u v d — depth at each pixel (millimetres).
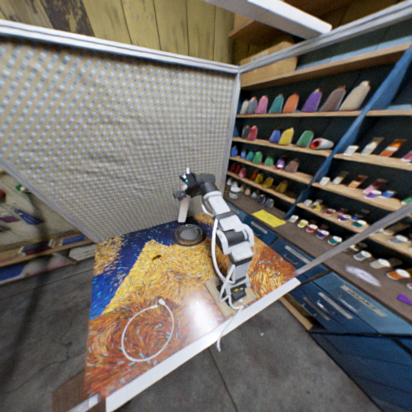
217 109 582
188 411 758
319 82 664
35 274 1352
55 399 662
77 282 1347
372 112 484
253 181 1166
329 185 712
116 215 738
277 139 873
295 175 838
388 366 618
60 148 457
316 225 940
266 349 967
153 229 896
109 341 443
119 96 431
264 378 858
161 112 506
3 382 834
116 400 352
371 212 690
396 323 531
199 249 761
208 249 762
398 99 508
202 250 756
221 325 482
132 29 725
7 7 560
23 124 389
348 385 838
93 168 538
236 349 965
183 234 858
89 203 629
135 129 508
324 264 693
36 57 327
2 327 1053
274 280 618
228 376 863
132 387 369
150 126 522
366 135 606
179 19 767
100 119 449
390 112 454
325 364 910
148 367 397
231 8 239
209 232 877
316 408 770
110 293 565
